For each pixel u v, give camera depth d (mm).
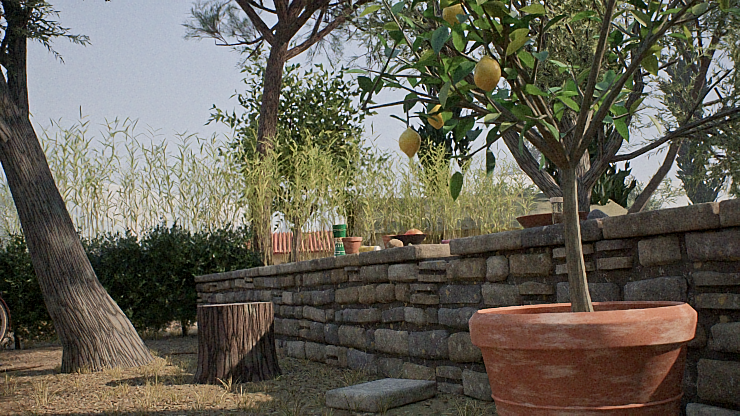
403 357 3888
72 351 5195
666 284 2230
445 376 3447
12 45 5698
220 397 3461
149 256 8688
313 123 22640
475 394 3196
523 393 1662
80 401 3760
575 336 1560
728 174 11733
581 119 1811
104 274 8580
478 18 1503
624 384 1576
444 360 3497
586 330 1554
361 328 4380
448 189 17583
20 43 5711
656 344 1566
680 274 2212
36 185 5215
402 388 3146
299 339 5425
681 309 1638
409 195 16834
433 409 2990
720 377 2059
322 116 24240
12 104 5405
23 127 5369
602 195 26187
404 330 3874
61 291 5119
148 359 5543
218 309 4250
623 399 1579
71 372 5202
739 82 10110
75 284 5175
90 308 5231
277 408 3209
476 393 3188
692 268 2172
